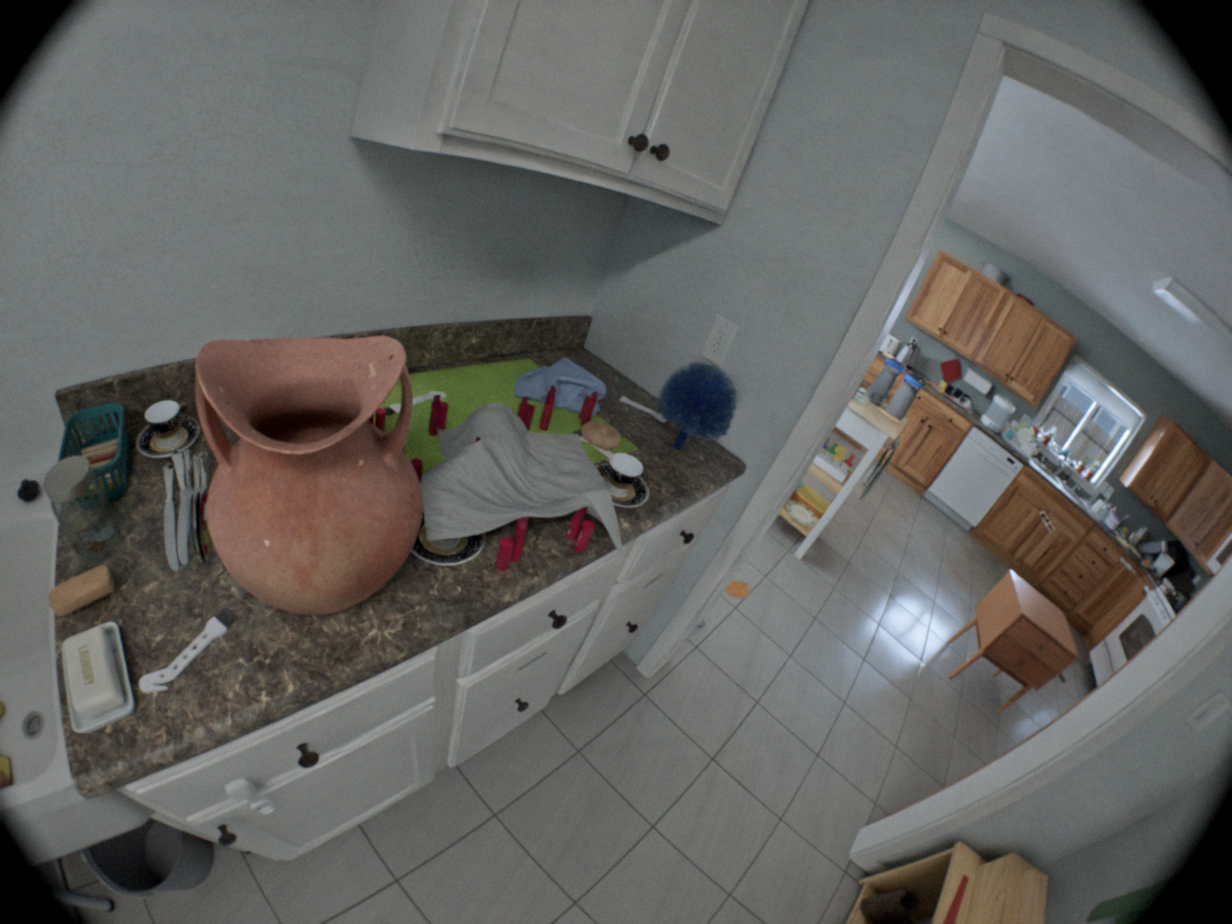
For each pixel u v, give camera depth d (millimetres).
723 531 1204
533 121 508
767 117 825
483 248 939
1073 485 3025
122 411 480
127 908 377
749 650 1786
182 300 535
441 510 592
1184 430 2087
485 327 1064
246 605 435
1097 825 524
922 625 2233
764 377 1023
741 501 1145
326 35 440
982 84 500
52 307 352
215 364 295
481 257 950
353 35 468
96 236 364
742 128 791
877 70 631
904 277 741
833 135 748
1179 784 371
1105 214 1188
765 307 975
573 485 820
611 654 1381
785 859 1072
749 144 828
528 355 1213
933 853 880
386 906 719
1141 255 1198
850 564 2511
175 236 470
